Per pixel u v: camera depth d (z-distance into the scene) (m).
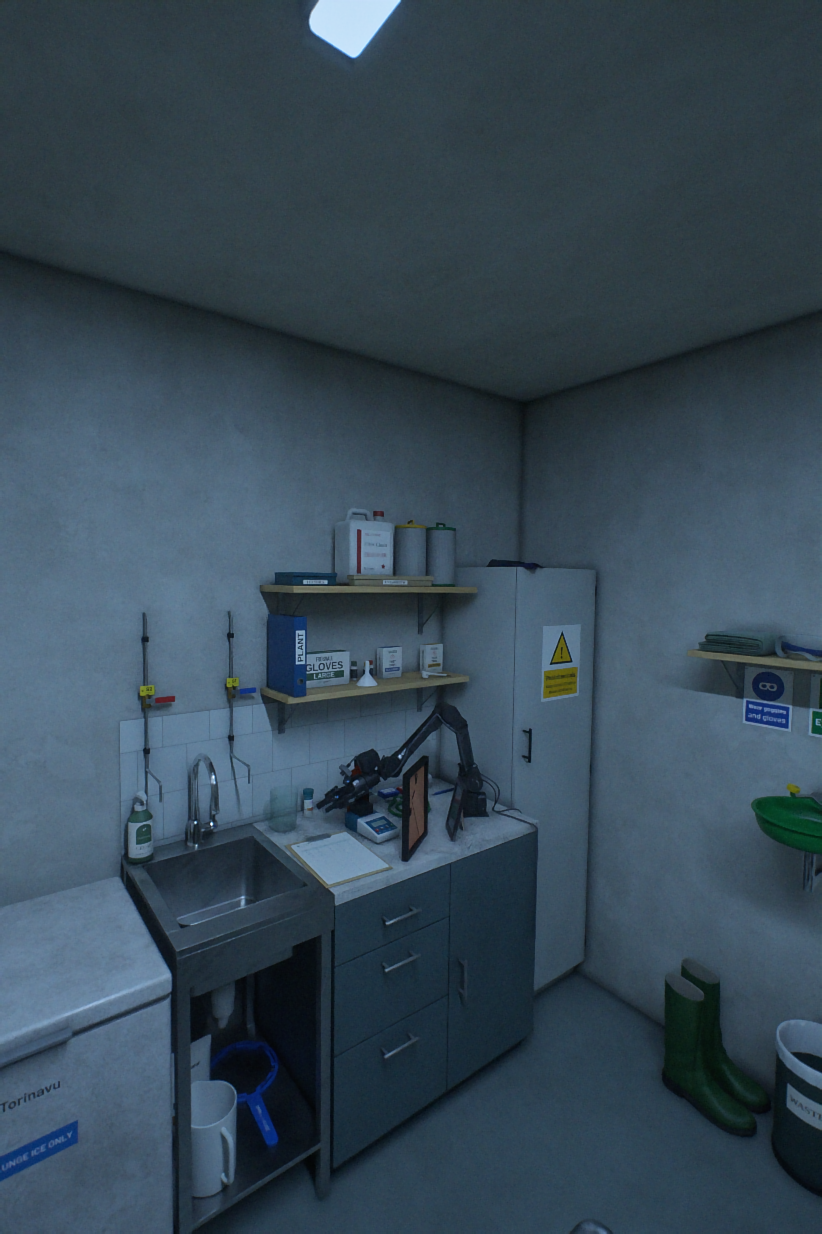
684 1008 1.963
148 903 1.549
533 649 2.263
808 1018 1.906
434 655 2.425
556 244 1.489
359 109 1.071
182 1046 1.378
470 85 1.016
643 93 1.028
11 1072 1.127
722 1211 1.626
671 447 2.226
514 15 0.890
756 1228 1.584
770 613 1.967
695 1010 1.947
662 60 0.963
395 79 1.006
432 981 1.841
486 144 1.152
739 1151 1.799
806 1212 1.626
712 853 2.140
